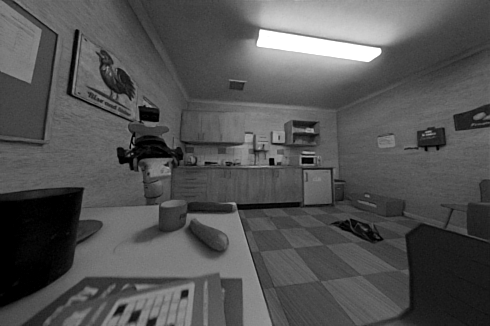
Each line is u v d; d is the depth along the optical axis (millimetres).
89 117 677
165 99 1547
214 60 1513
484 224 664
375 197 2100
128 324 156
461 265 280
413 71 1668
